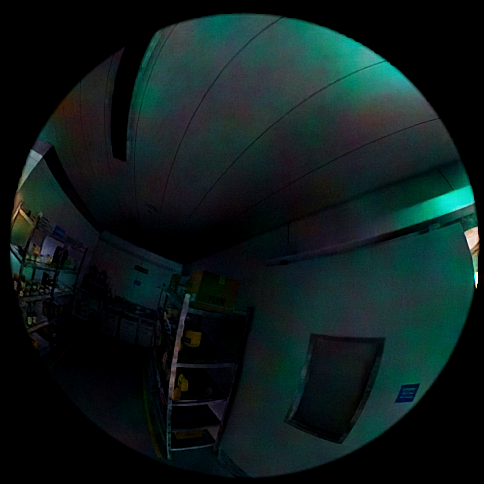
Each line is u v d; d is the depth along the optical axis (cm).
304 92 24.2
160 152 57.3
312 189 66.7
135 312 216.1
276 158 55.4
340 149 40.5
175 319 88.6
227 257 159.8
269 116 37.1
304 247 70.9
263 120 39.2
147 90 22.4
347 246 53.8
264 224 109.8
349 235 51.3
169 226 147.2
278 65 16.6
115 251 250.9
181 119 40.1
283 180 66.7
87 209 139.1
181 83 23.6
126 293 248.7
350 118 26.2
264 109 34.6
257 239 125.7
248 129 44.2
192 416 48.8
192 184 80.9
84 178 69.7
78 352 58.2
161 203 105.7
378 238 41.2
